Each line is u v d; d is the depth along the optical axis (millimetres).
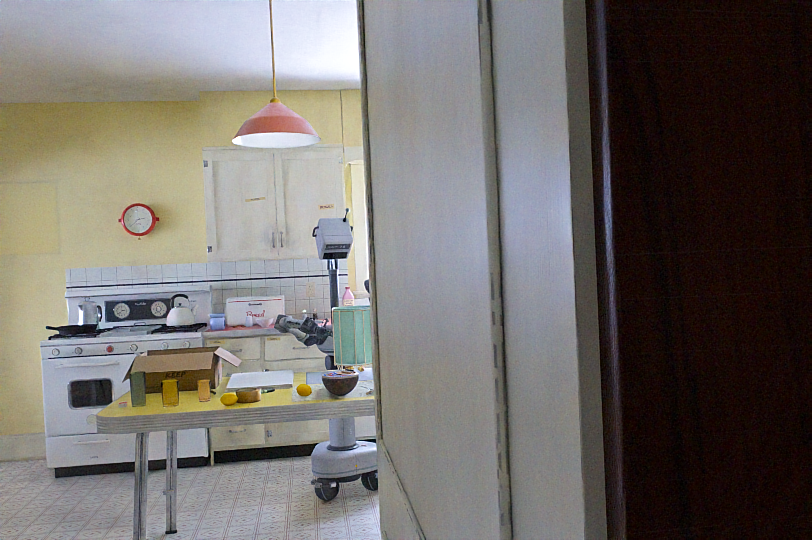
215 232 5181
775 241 262
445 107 496
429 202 576
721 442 260
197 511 4000
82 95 5160
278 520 3800
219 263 5490
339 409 2977
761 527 262
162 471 4836
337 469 4032
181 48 4177
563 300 284
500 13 352
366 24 1023
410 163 668
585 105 271
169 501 3668
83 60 4324
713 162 258
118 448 4753
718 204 259
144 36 3936
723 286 259
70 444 4712
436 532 618
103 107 5375
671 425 257
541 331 312
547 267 301
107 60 4346
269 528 3689
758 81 260
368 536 3521
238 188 5208
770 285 262
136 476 2971
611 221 255
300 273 5573
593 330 273
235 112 5216
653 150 255
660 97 255
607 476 269
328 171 5294
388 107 814
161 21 3713
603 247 263
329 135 5309
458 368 493
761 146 261
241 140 3445
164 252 5443
